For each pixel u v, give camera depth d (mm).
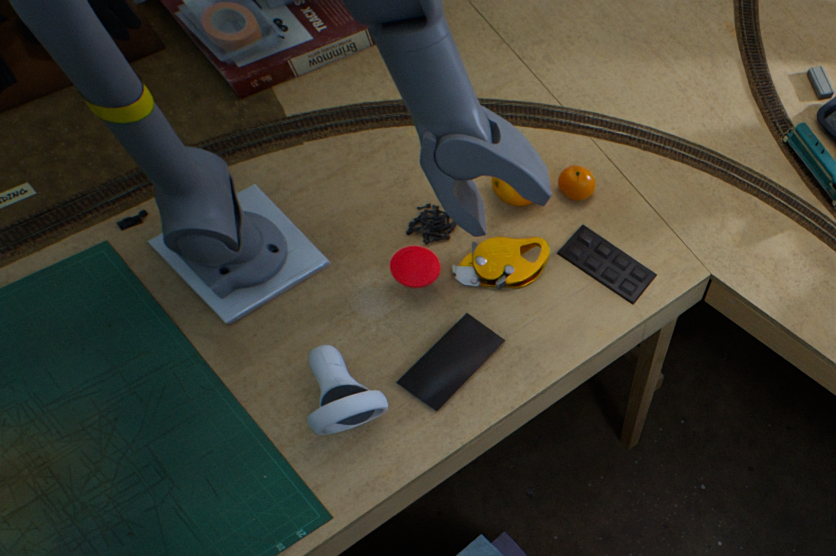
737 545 2019
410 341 910
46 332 806
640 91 1098
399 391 891
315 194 928
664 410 2068
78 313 820
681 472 2033
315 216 921
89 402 799
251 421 836
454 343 916
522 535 1878
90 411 797
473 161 683
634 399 1597
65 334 811
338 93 972
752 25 1182
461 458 933
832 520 2113
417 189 965
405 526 1811
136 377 818
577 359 961
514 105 1028
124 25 869
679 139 1085
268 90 946
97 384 806
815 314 1074
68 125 871
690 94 1120
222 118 921
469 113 663
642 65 1111
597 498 1953
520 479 1914
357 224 932
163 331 837
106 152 874
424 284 891
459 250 958
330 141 952
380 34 590
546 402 995
